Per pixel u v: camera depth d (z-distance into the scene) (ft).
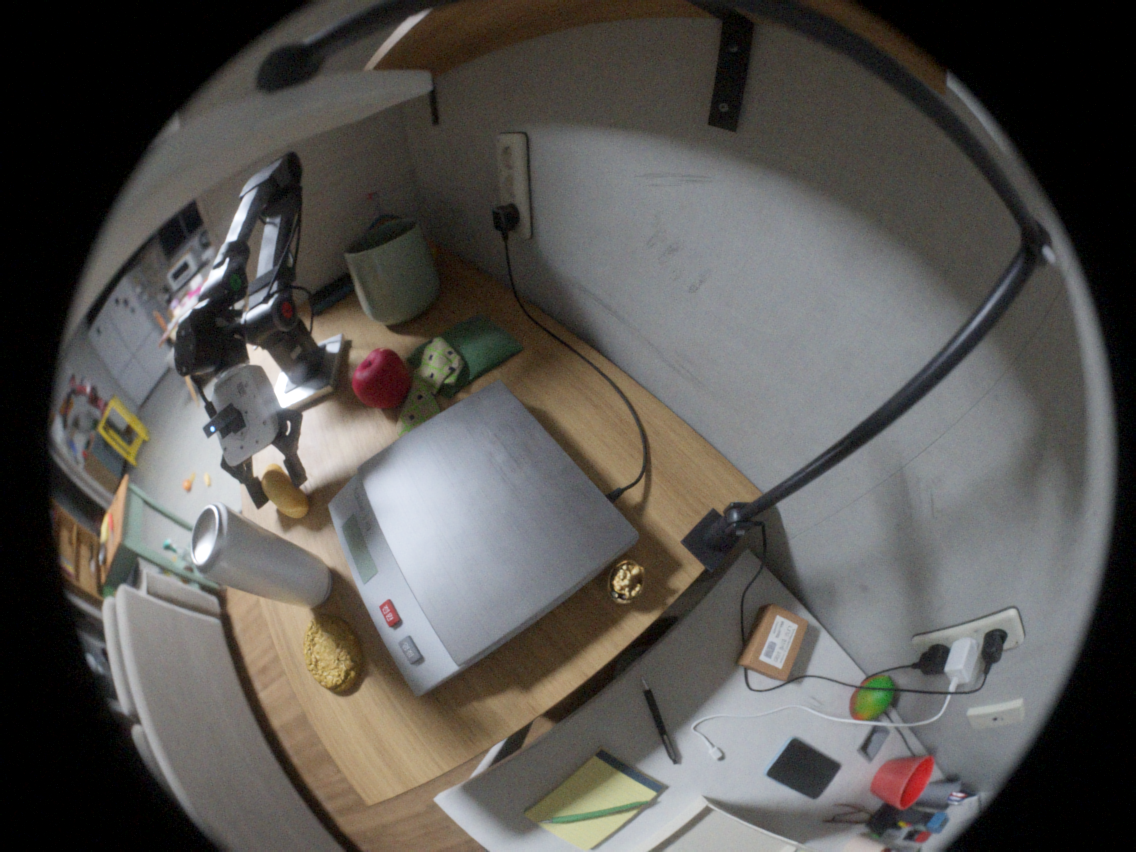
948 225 0.227
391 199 1.897
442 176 1.570
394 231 1.375
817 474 0.574
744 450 1.182
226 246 0.573
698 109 0.473
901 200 0.290
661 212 0.819
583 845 0.681
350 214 1.741
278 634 0.765
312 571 0.790
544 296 1.643
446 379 1.321
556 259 1.363
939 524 0.567
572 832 0.724
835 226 0.468
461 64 0.681
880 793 0.504
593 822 0.757
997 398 0.299
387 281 1.283
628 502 1.118
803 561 1.200
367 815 1.677
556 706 2.862
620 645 0.880
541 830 0.739
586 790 0.850
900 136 0.174
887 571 0.810
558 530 0.927
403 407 1.261
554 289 1.533
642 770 0.918
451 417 1.117
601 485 1.147
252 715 1.772
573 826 0.743
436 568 0.852
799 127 0.345
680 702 1.079
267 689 2.323
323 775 1.859
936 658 0.559
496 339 1.459
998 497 0.351
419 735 0.685
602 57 0.458
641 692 1.108
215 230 0.858
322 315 1.733
